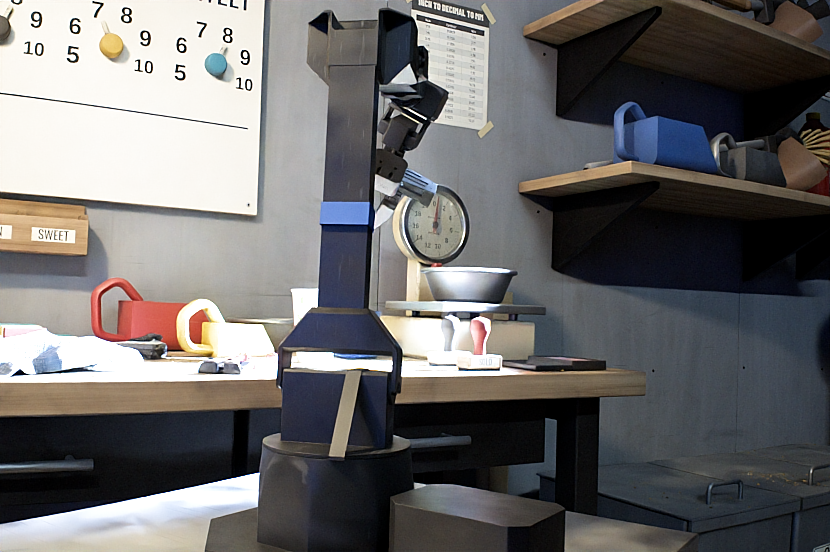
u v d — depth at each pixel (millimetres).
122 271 1443
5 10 1330
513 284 1894
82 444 884
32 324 1281
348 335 638
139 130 1444
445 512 542
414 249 1485
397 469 613
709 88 2260
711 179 1714
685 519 1418
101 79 1412
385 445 625
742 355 2314
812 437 2494
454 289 1349
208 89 1510
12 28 1336
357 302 645
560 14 1801
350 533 586
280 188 1599
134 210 1455
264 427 992
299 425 639
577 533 696
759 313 2357
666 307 2155
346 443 591
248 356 1128
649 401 2116
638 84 2115
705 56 2011
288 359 665
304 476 588
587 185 1764
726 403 2275
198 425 950
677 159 1681
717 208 2062
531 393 1132
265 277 1580
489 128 1863
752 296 2341
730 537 1475
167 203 1467
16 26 1340
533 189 1855
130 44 1438
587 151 2019
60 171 1375
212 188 1510
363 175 657
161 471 927
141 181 1445
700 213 2172
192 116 1494
